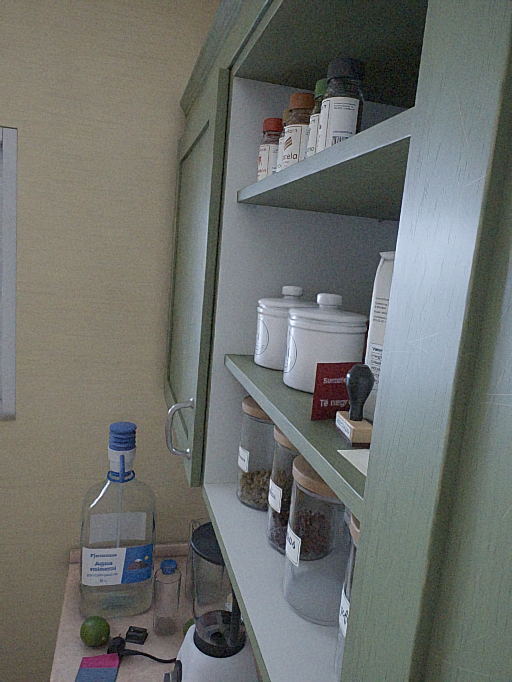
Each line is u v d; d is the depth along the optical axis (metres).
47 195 1.297
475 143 0.198
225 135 0.804
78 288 1.357
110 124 1.304
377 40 0.601
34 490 1.426
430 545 0.216
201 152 0.969
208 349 0.852
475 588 0.199
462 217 0.203
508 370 0.187
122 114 1.307
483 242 0.195
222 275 0.815
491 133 0.189
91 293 1.368
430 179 0.226
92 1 1.243
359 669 0.271
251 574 0.634
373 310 0.523
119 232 1.358
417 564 0.224
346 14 0.545
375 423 0.265
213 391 0.847
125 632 1.230
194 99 1.167
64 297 1.352
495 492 0.191
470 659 0.200
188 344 1.039
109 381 1.424
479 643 0.196
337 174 0.473
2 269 1.307
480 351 0.202
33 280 1.325
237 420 0.868
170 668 1.136
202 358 0.852
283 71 0.726
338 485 0.397
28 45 1.225
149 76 1.306
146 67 1.301
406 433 0.236
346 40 0.608
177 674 1.020
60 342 1.371
